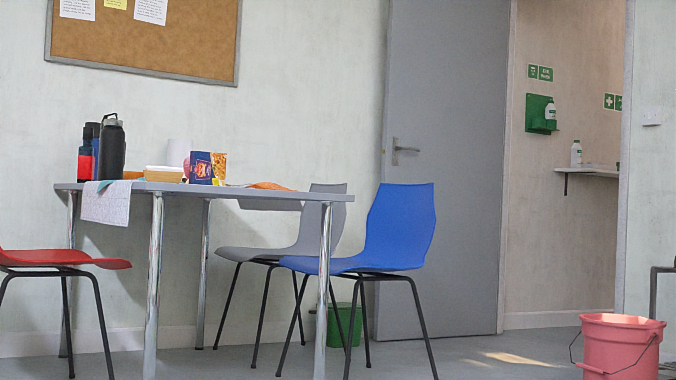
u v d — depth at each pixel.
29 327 3.213
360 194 4.119
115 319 3.408
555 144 4.940
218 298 3.674
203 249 3.532
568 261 5.004
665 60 3.599
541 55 4.872
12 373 2.872
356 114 4.106
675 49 3.559
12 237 3.178
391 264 3.108
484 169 4.381
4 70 3.163
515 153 4.746
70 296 3.209
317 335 2.632
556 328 4.844
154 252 2.312
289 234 3.884
